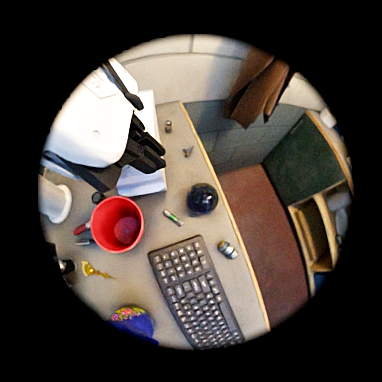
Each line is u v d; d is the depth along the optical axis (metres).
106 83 0.061
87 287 0.238
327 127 0.697
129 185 0.263
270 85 0.332
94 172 0.072
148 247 0.303
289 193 1.209
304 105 0.689
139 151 0.114
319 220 1.191
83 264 0.256
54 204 0.248
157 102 0.475
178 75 0.389
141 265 0.286
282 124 0.884
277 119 0.809
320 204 0.908
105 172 0.081
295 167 1.056
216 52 0.323
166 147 0.406
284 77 0.311
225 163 1.254
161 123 0.441
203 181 0.378
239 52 0.327
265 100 0.385
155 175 0.219
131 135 0.123
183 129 0.439
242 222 1.289
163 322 0.237
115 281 0.261
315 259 1.026
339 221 0.867
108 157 0.065
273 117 0.778
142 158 0.124
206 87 0.474
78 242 0.266
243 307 0.267
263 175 1.511
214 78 0.438
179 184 0.367
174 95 0.470
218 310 0.246
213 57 0.343
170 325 0.236
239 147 1.049
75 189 0.327
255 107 0.428
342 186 0.917
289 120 0.849
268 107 0.439
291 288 1.067
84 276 0.248
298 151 0.971
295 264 1.171
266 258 1.181
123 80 0.078
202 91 0.489
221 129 0.775
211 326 0.230
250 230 1.268
